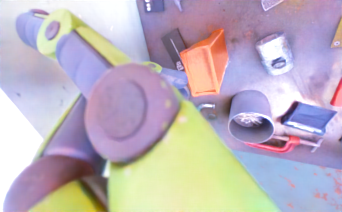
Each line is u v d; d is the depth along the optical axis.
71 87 0.297
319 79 0.349
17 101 0.226
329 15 0.289
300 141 0.428
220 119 0.522
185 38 0.422
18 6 0.220
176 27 0.416
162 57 0.484
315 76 0.349
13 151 0.226
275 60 0.364
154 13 0.420
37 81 0.247
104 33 0.359
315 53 0.328
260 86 0.410
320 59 0.330
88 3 0.317
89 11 0.320
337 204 0.571
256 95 0.396
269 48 0.310
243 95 0.411
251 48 0.371
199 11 0.373
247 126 0.429
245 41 0.368
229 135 0.544
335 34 0.298
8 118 0.219
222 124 0.530
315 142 0.418
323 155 0.443
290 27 0.321
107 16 0.363
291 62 0.315
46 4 0.250
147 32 0.458
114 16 0.382
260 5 0.322
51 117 0.269
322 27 0.302
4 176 0.219
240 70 0.409
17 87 0.225
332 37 0.304
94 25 0.333
